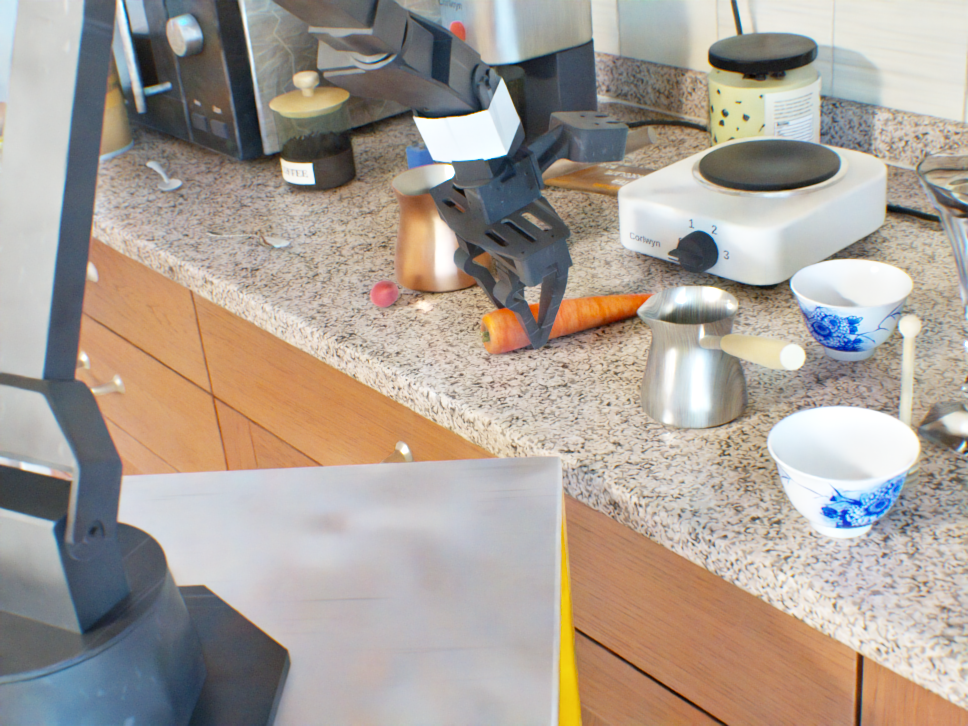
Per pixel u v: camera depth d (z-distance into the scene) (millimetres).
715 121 1307
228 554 802
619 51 1590
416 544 793
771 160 1174
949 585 738
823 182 1125
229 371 1350
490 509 818
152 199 1441
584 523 953
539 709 657
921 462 849
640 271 1152
